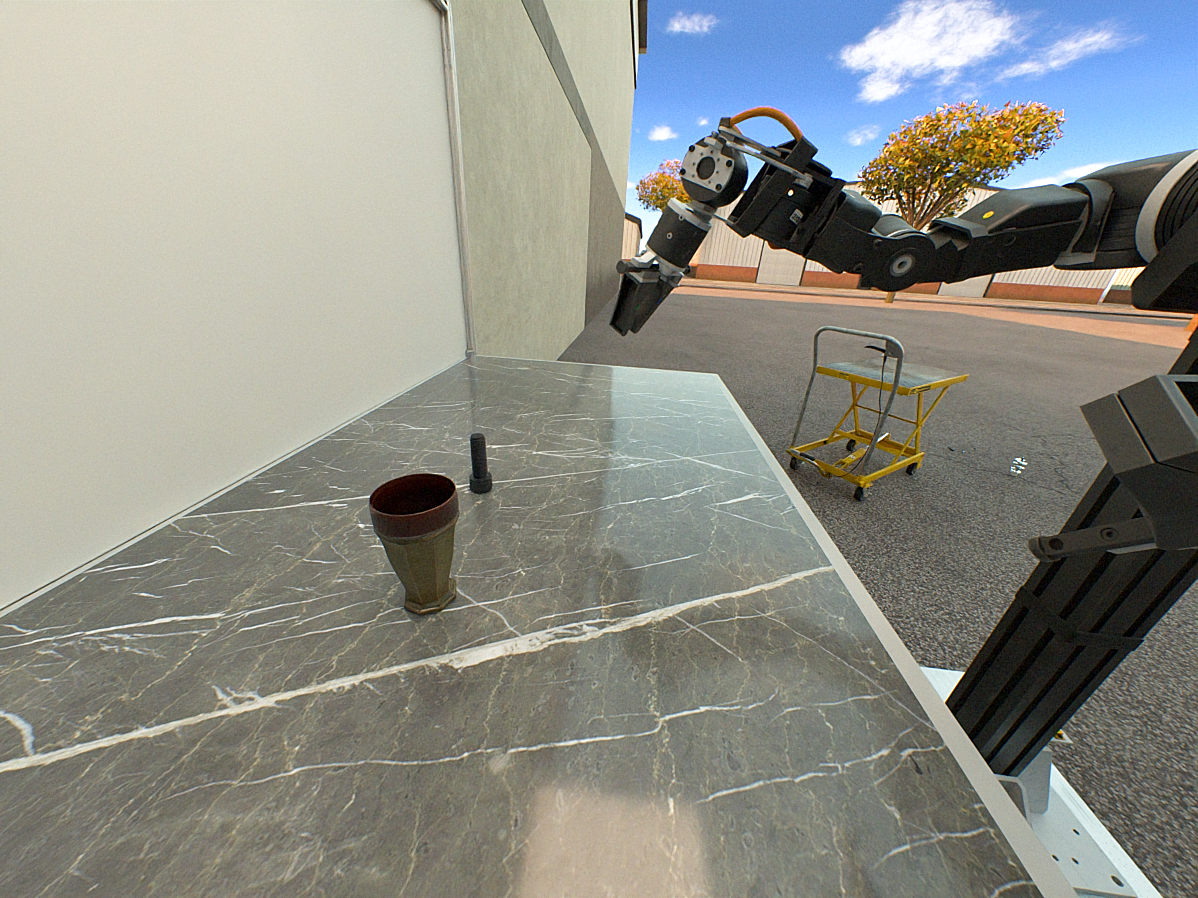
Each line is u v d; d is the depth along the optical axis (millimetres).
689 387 1001
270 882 192
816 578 403
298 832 208
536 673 294
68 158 334
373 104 687
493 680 287
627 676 296
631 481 557
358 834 209
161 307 407
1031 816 517
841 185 398
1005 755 481
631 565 404
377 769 235
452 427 690
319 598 344
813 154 376
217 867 195
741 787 237
